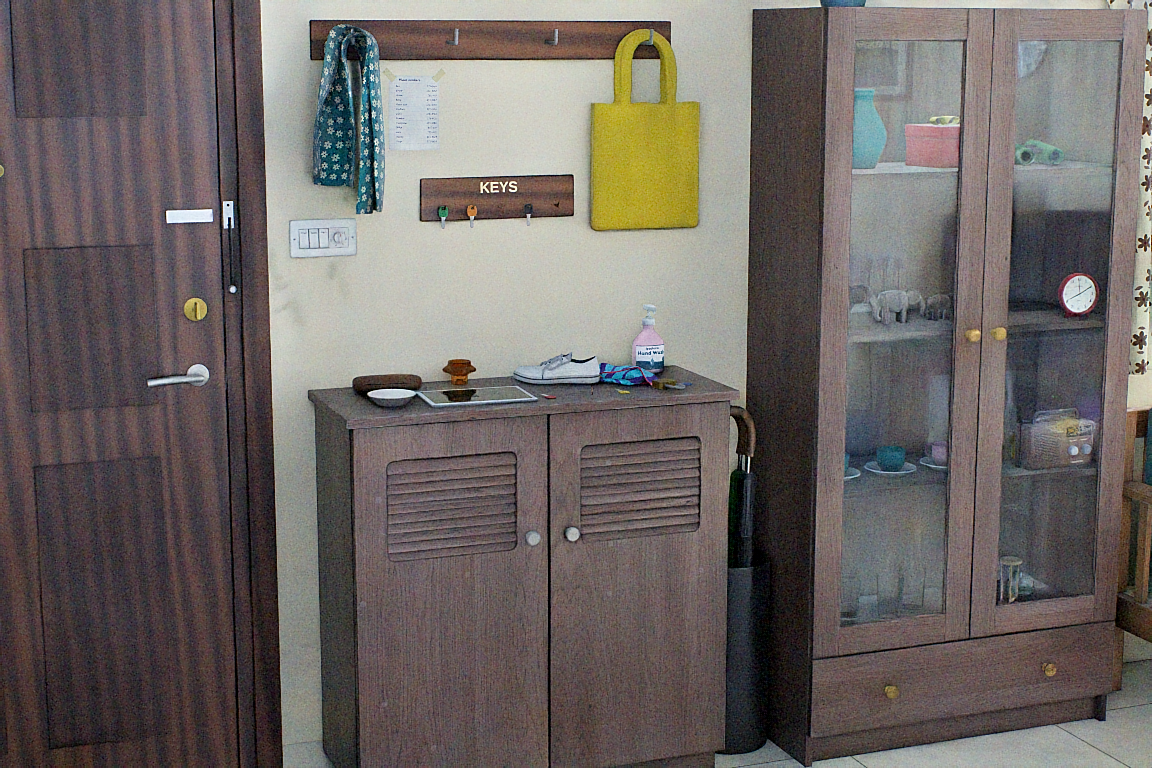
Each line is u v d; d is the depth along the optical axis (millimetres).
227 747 4357
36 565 4125
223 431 4227
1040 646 4688
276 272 4210
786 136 4400
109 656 4214
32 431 4073
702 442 4279
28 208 3991
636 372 4339
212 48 4075
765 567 4556
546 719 4253
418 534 4072
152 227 4093
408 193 4291
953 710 4624
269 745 4377
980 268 4436
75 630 4176
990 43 4343
